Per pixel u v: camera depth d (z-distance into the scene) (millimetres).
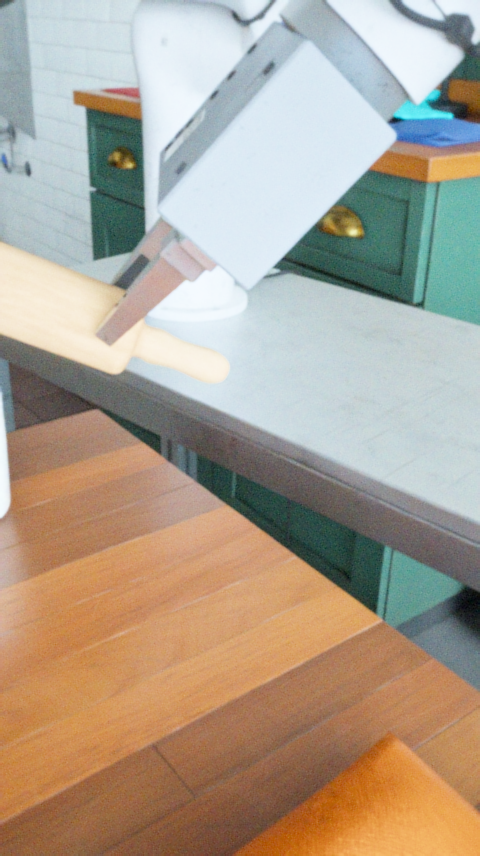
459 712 424
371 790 347
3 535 554
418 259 1193
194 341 840
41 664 448
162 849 352
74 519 573
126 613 487
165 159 404
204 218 347
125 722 413
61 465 639
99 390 816
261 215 348
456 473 614
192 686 436
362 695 433
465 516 563
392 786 350
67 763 390
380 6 330
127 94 1736
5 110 2956
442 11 335
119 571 522
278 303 952
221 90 402
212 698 429
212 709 422
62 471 631
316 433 666
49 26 2771
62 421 706
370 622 485
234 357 804
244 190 343
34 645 461
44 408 2481
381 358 811
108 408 815
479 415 702
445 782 367
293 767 391
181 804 372
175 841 355
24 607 489
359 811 334
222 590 508
